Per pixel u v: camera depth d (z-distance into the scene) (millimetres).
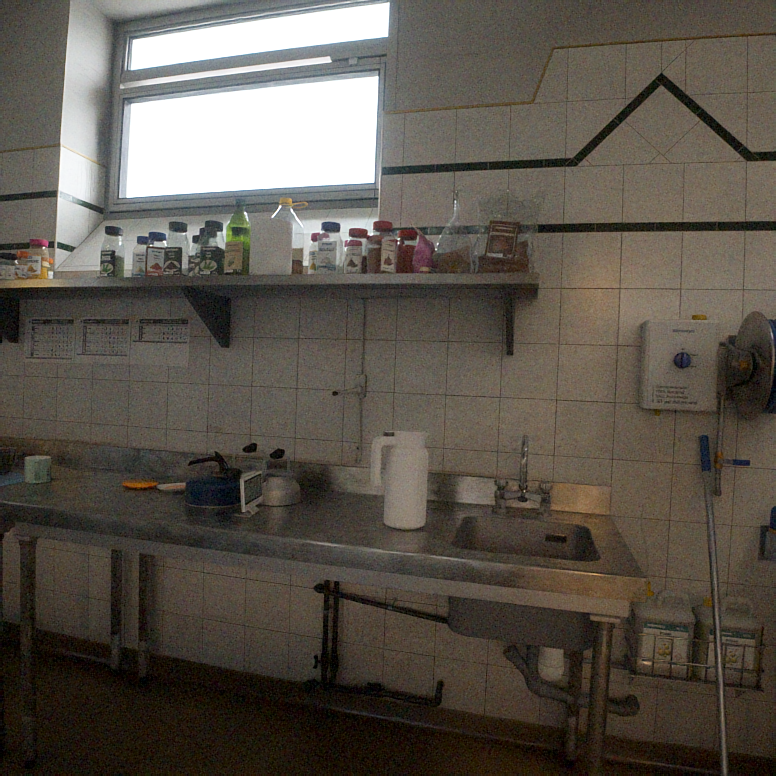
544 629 1435
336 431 2221
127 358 2453
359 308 2195
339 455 2218
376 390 2180
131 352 2449
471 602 1480
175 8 2705
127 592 2469
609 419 1971
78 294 2463
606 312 1971
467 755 1981
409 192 2143
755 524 1856
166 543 1634
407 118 2143
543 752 2005
